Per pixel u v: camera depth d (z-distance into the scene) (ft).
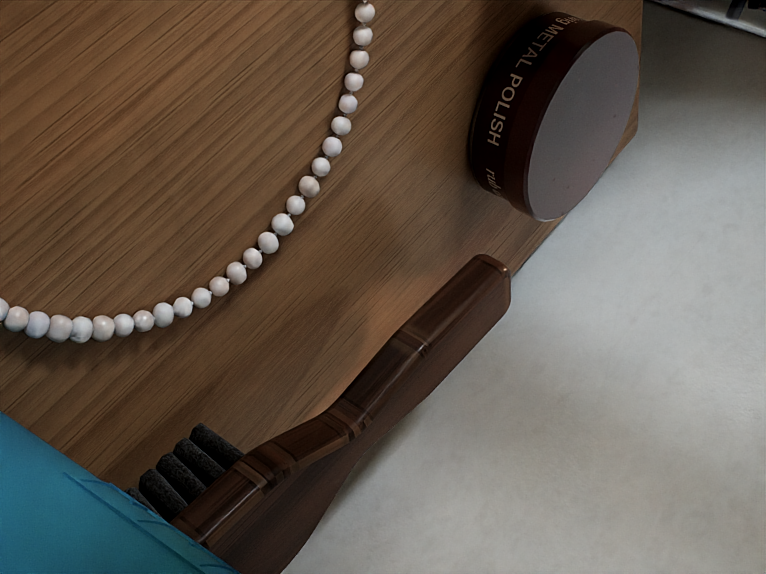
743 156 1.796
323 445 1.154
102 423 1.038
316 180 1.108
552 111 1.277
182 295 1.046
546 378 1.594
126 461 1.094
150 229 0.970
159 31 0.877
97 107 0.862
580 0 1.420
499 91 1.299
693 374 1.557
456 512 1.485
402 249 1.342
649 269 1.685
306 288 1.211
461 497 1.498
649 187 1.788
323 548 1.485
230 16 0.932
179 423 1.135
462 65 1.262
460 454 1.539
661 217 1.745
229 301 1.109
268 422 1.274
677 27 2.016
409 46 1.161
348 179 1.181
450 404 1.593
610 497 1.461
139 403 1.068
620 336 1.618
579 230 1.757
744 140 1.817
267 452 1.120
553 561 1.419
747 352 1.565
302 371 1.283
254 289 1.134
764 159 1.784
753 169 1.775
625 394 1.555
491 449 1.536
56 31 0.801
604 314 1.647
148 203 0.954
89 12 0.816
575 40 1.282
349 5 1.051
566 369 1.597
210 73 0.943
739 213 1.724
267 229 1.106
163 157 0.943
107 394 1.025
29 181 0.842
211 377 1.144
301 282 1.198
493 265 1.315
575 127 1.347
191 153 0.968
